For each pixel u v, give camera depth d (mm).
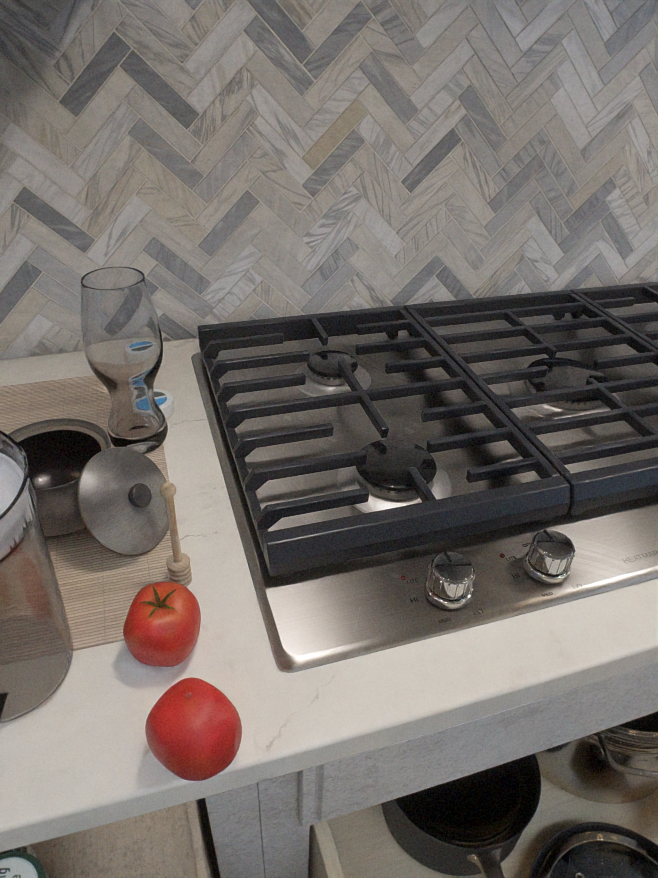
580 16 841
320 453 712
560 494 610
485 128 892
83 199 787
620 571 582
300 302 960
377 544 563
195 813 551
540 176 961
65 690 473
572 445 743
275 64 767
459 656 511
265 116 797
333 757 463
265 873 651
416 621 529
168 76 739
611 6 845
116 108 742
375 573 570
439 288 1021
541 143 930
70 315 865
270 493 654
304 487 663
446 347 834
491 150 913
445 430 758
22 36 674
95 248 825
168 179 805
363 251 945
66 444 639
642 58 900
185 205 829
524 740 601
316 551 546
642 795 800
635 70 908
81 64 706
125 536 560
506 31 824
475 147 904
